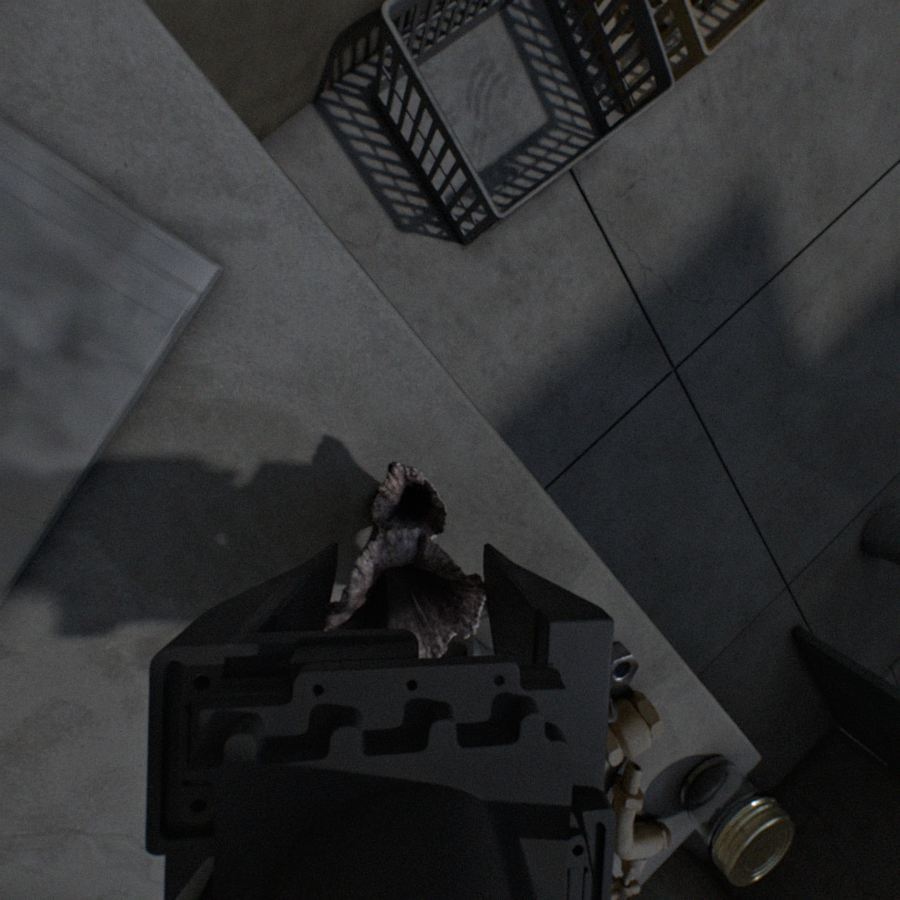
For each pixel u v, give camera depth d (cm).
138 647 22.0
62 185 15.7
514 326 88.4
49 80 15.6
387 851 6.8
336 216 72.5
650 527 117.0
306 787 7.8
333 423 22.3
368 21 59.6
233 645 9.1
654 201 91.5
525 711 8.6
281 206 19.0
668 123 87.9
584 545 30.4
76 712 21.8
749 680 154.2
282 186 18.8
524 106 77.4
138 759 23.6
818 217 107.7
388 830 7.2
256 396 20.7
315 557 15.3
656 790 41.8
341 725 7.9
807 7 91.4
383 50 57.0
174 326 18.0
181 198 17.8
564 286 89.8
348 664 8.6
